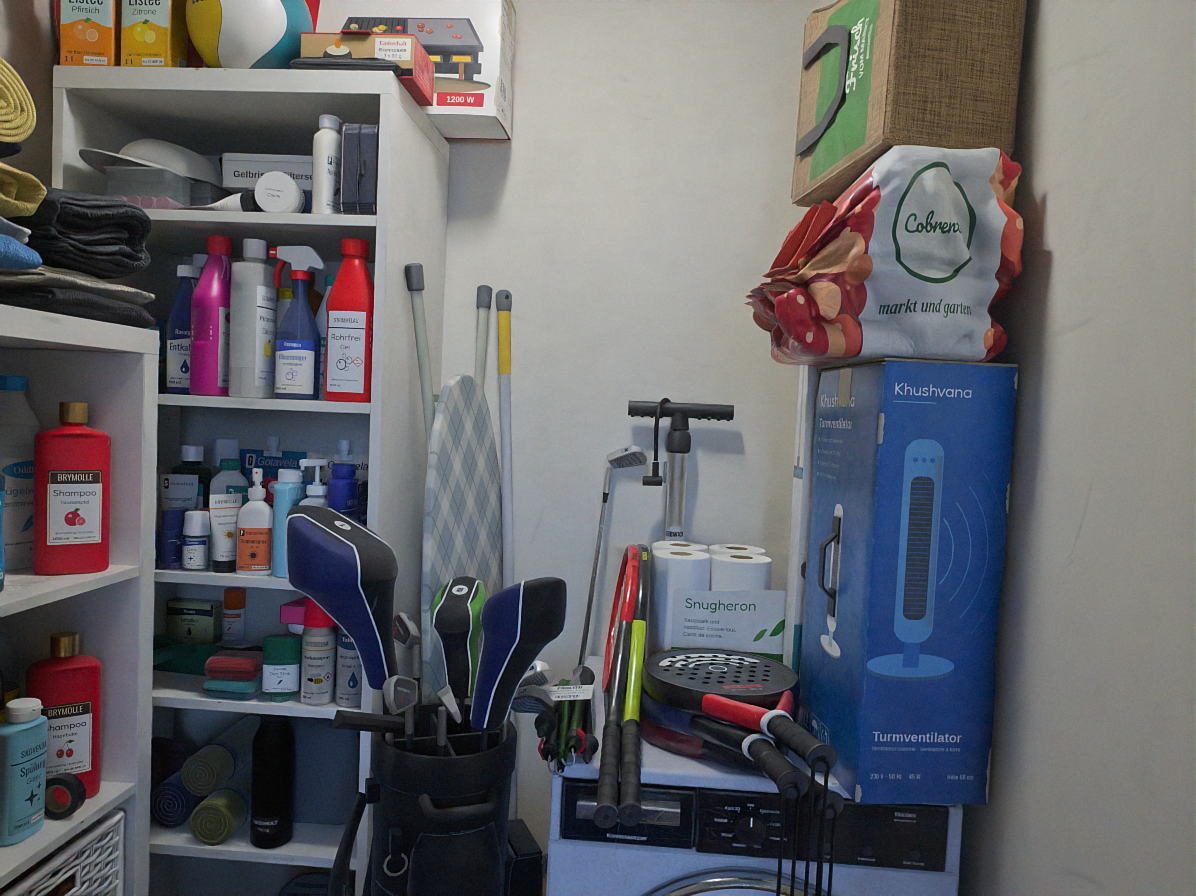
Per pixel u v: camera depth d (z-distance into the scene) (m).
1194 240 0.815
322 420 1.904
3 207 1.070
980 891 1.249
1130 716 0.883
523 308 1.881
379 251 1.484
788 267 1.204
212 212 1.506
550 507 1.898
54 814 1.268
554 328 1.878
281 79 1.482
